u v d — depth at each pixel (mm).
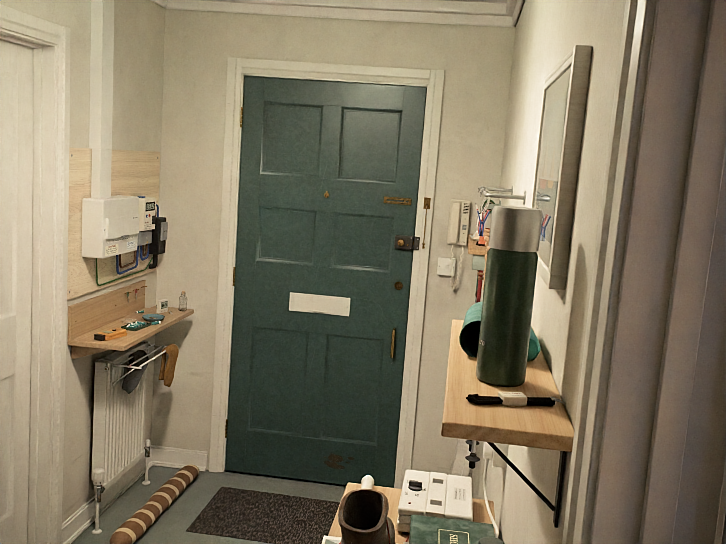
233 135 3826
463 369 1208
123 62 3405
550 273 1172
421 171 3743
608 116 936
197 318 3996
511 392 1060
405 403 3898
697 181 737
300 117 3799
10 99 2762
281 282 3913
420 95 3697
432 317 3832
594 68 1084
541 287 1492
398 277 3830
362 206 3806
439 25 3640
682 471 788
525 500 1445
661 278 765
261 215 3891
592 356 816
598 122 1005
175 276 3981
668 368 764
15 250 2856
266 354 3988
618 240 774
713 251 755
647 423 786
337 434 3996
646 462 792
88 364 3332
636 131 757
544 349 1356
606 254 797
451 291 3802
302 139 3813
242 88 3804
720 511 797
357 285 3863
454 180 3728
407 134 3730
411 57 3677
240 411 4036
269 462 4053
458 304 3806
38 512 3117
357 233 3840
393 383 3907
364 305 3872
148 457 3873
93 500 3482
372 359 3917
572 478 845
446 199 3745
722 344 766
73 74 2996
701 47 732
